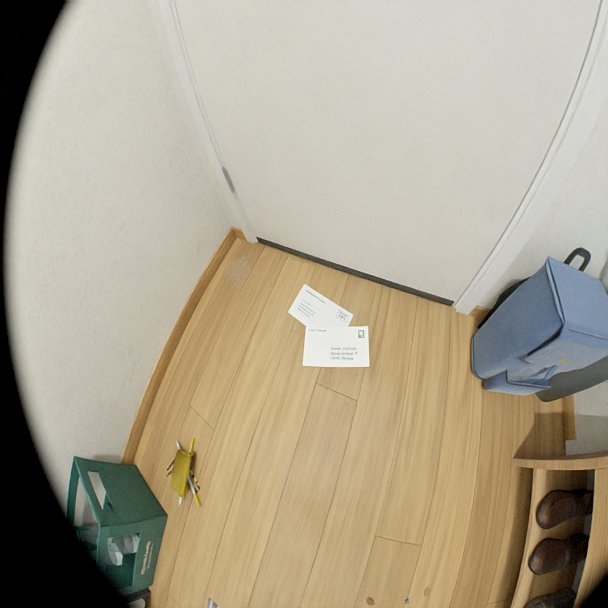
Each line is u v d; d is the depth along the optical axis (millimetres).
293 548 288
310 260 763
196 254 623
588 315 215
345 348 584
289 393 513
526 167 272
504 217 359
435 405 490
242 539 278
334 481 393
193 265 615
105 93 176
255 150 469
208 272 687
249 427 451
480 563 227
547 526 169
